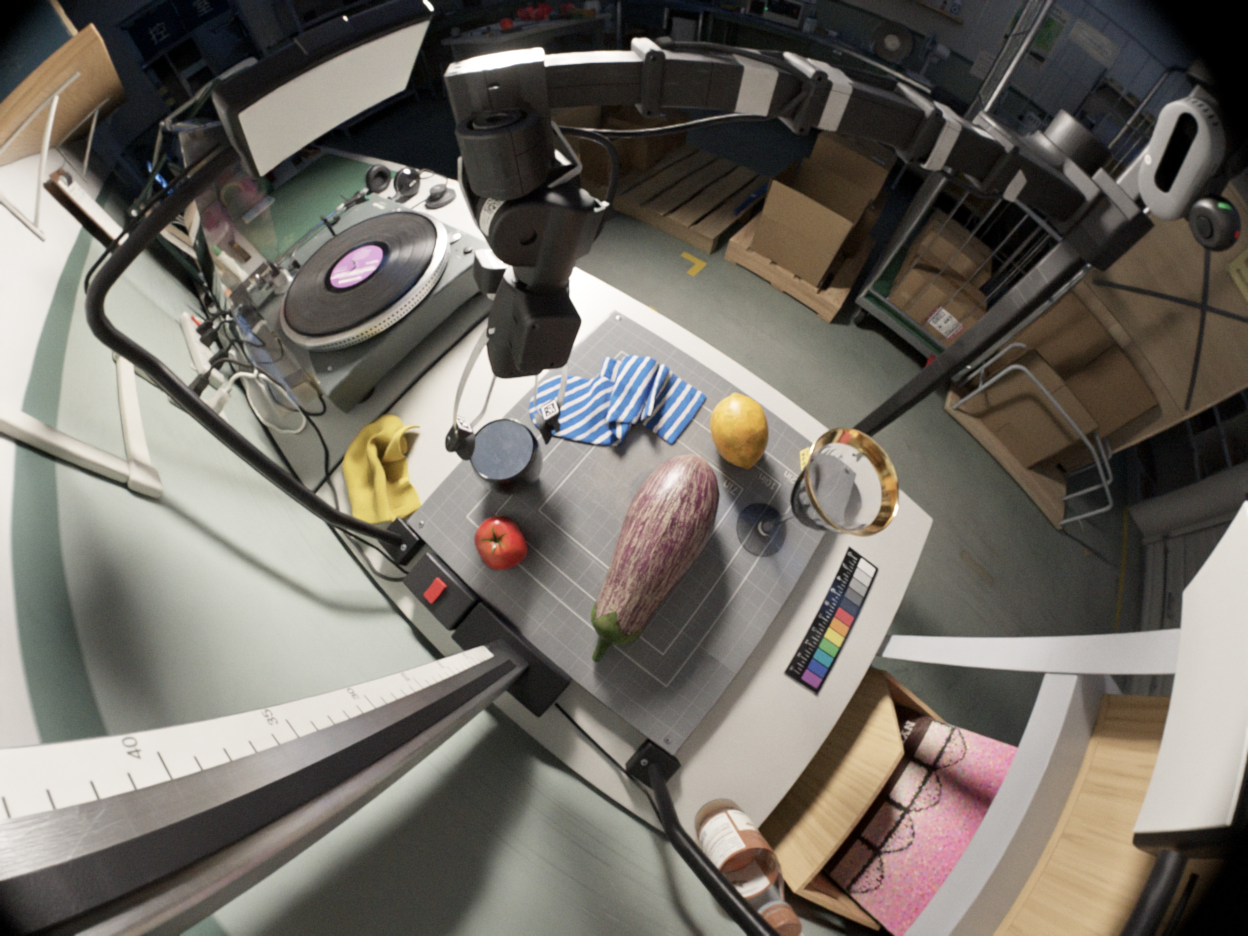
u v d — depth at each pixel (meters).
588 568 0.449
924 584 1.126
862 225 1.335
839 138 1.133
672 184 1.708
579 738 0.402
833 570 0.457
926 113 0.153
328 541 0.458
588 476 0.485
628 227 1.710
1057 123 0.145
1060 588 1.056
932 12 0.910
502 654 0.350
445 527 0.467
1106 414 0.813
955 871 0.133
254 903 0.063
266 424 0.545
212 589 0.197
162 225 0.131
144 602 0.131
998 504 1.209
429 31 1.980
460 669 0.246
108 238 0.318
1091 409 0.869
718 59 0.156
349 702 0.126
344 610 0.351
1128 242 0.142
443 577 0.428
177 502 0.219
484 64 0.125
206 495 0.268
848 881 0.328
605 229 1.706
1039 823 0.112
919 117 0.159
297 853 0.066
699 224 1.572
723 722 0.403
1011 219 1.657
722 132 2.148
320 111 0.173
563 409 0.514
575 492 0.479
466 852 0.179
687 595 0.436
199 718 0.116
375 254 0.512
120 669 0.091
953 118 0.158
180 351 0.412
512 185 0.159
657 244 1.662
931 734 0.416
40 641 0.056
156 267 0.515
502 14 2.232
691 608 0.431
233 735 0.068
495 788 0.273
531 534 0.463
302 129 0.177
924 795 0.348
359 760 0.100
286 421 0.551
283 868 0.088
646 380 0.504
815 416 1.350
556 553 0.455
